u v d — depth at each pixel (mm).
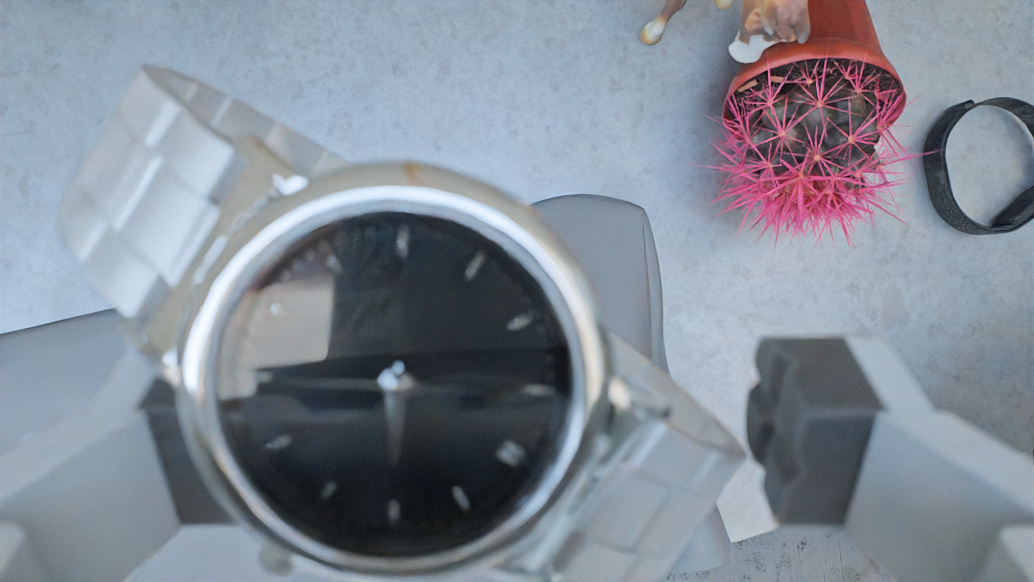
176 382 79
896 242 451
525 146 432
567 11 434
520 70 431
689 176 440
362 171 75
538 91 432
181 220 81
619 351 147
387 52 425
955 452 81
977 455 80
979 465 79
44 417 396
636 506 88
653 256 404
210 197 81
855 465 91
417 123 426
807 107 362
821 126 361
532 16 432
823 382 92
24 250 408
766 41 310
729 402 443
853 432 89
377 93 424
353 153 423
